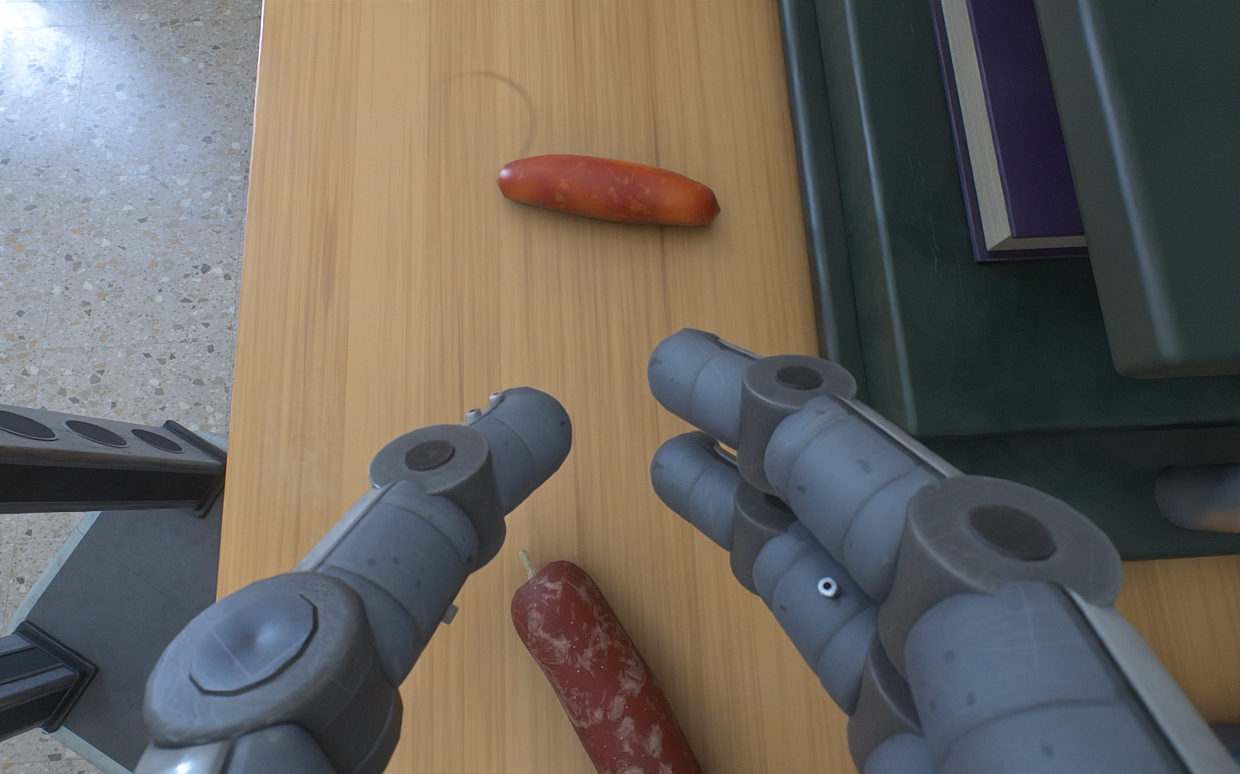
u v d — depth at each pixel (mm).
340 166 314
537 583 243
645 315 299
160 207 1257
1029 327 241
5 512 596
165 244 1241
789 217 310
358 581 67
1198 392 237
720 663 267
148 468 740
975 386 237
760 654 268
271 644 58
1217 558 277
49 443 621
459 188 312
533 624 234
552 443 100
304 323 297
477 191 312
